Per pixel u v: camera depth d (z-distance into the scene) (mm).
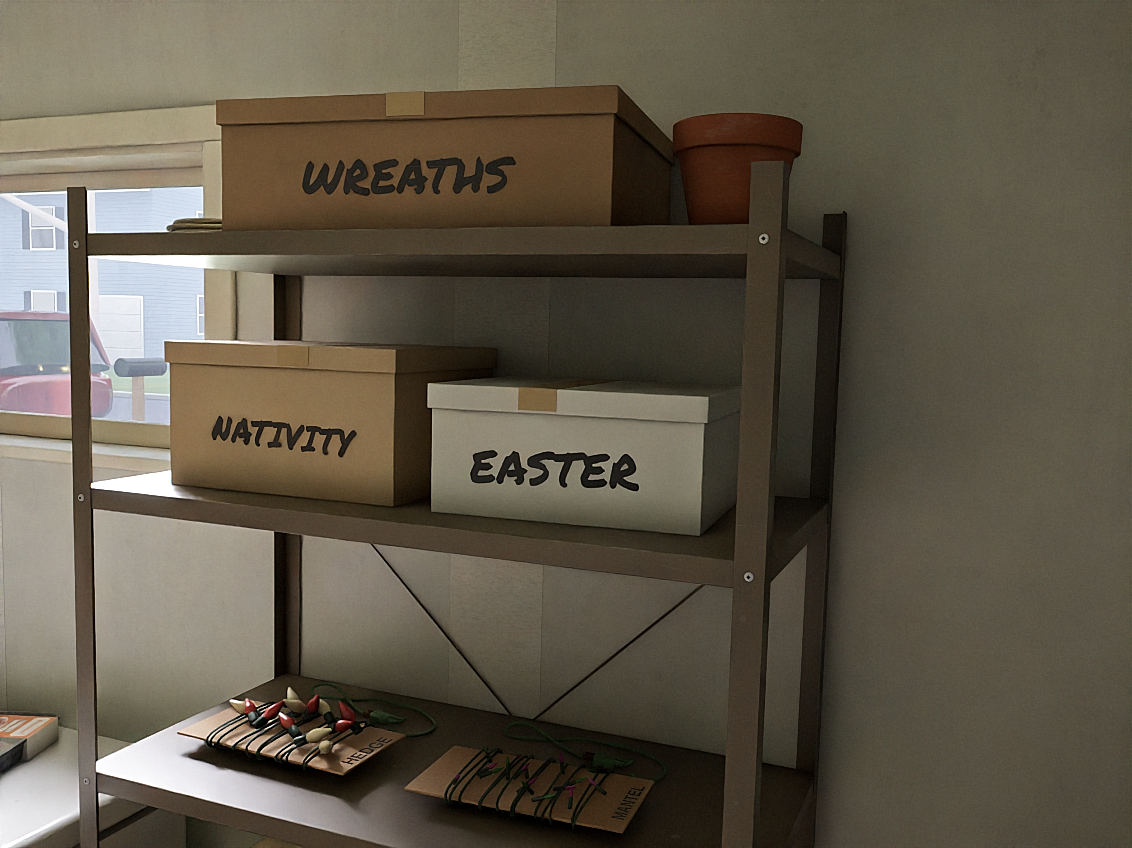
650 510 1179
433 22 1633
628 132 1202
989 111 1334
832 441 1412
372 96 1201
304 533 1252
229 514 1294
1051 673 1359
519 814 1294
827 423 1440
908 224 1383
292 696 1579
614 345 1558
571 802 1287
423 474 1362
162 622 1954
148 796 1386
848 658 1460
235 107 1250
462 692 1709
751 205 1009
